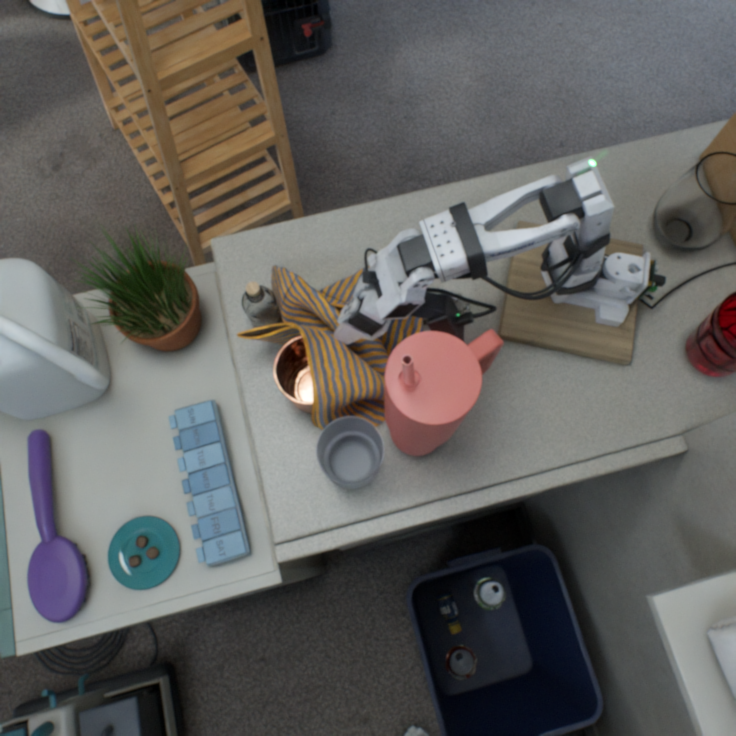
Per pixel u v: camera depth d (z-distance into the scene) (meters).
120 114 1.837
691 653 0.616
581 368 0.766
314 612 1.541
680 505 0.793
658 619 0.631
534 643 1.461
